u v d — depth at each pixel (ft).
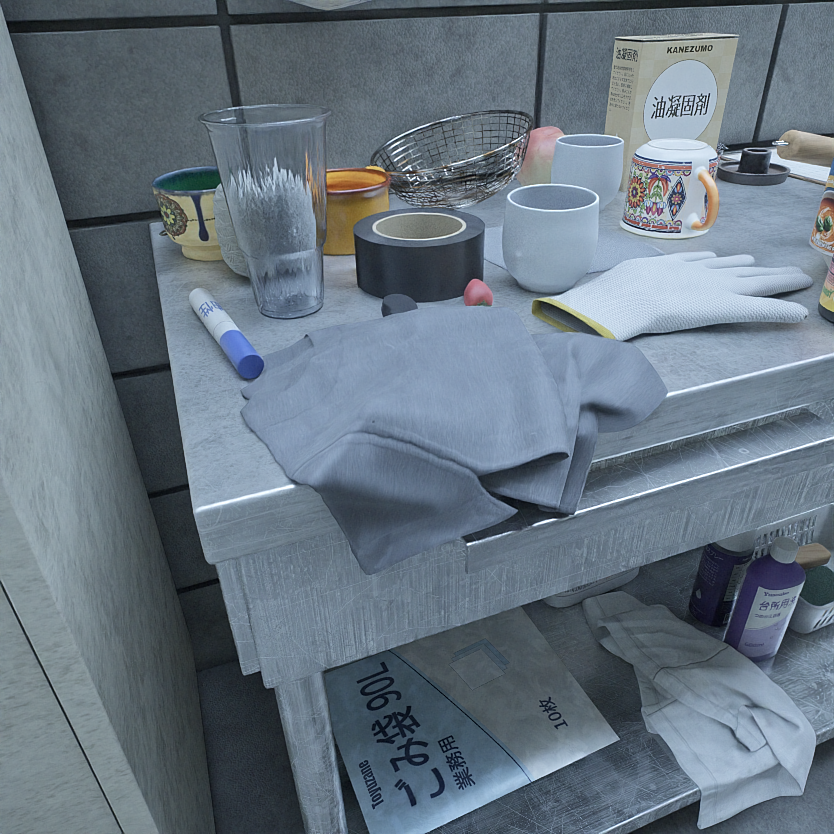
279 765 3.463
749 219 2.448
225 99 2.551
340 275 2.054
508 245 1.846
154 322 2.863
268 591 1.316
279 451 1.257
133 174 2.562
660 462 1.509
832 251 1.813
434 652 3.264
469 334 1.451
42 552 1.242
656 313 1.624
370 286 1.902
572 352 1.411
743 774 2.820
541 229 1.754
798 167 3.054
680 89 2.657
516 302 1.847
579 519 1.377
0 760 1.425
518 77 2.915
